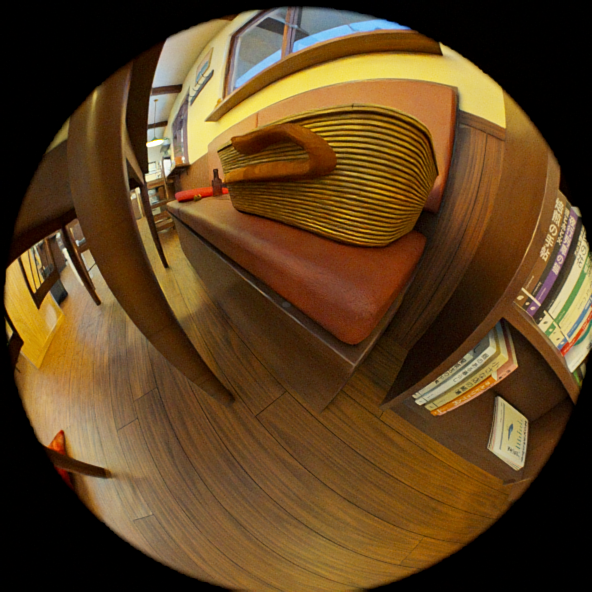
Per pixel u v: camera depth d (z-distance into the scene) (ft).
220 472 0.819
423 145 0.251
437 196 0.806
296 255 0.493
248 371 1.594
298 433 1.169
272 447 1.059
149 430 0.905
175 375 1.425
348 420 1.257
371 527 0.429
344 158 0.345
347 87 0.632
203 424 1.117
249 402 1.351
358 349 0.475
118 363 1.316
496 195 0.507
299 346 0.934
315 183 0.465
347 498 0.702
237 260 0.735
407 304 1.620
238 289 1.283
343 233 0.521
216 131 2.426
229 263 0.826
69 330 1.318
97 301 1.961
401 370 1.546
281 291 0.564
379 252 0.559
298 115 0.310
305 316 0.570
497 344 0.523
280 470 0.910
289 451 1.043
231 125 2.042
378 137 0.256
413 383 0.951
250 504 0.641
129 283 0.366
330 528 0.482
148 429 0.908
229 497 0.658
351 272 0.428
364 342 0.495
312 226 0.596
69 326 1.381
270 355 1.472
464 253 0.959
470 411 0.860
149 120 3.739
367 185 0.371
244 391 1.428
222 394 1.119
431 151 0.303
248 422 1.206
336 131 0.298
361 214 0.445
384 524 0.424
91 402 0.769
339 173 0.387
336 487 0.792
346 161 0.348
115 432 0.704
